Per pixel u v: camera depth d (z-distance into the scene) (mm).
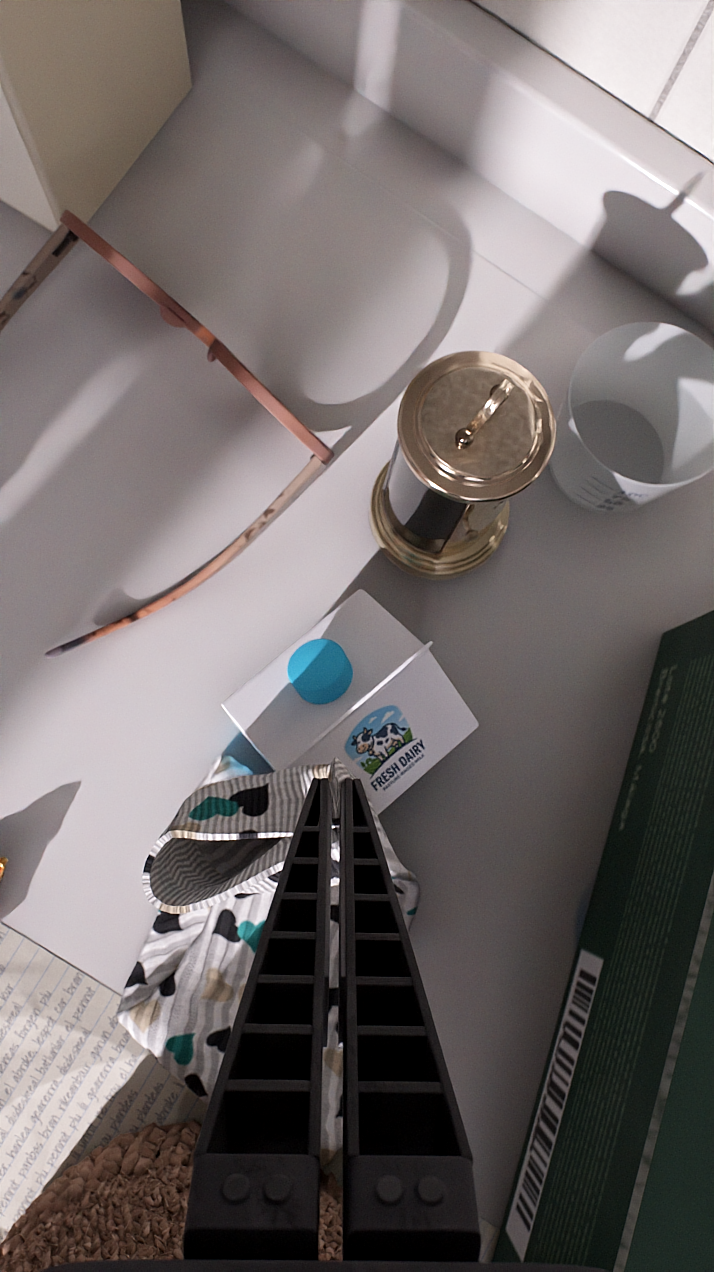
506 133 416
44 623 401
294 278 434
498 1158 378
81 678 399
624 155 388
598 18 368
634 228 417
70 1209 327
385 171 446
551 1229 324
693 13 343
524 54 392
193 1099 374
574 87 391
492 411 297
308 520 416
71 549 407
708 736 331
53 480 412
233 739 398
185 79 437
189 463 417
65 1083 372
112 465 415
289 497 390
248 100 448
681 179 387
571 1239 306
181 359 424
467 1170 157
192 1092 375
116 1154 351
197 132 443
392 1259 151
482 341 435
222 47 452
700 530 427
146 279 372
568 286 443
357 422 425
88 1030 376
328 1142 350
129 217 434
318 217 440
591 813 403
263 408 423
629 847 370
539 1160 355
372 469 422
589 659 414
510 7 388
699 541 426
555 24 382
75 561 407
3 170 399
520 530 421
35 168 381
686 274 422
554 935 394
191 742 397
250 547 412
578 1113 334
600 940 368
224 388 424
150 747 396
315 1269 139
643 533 425
